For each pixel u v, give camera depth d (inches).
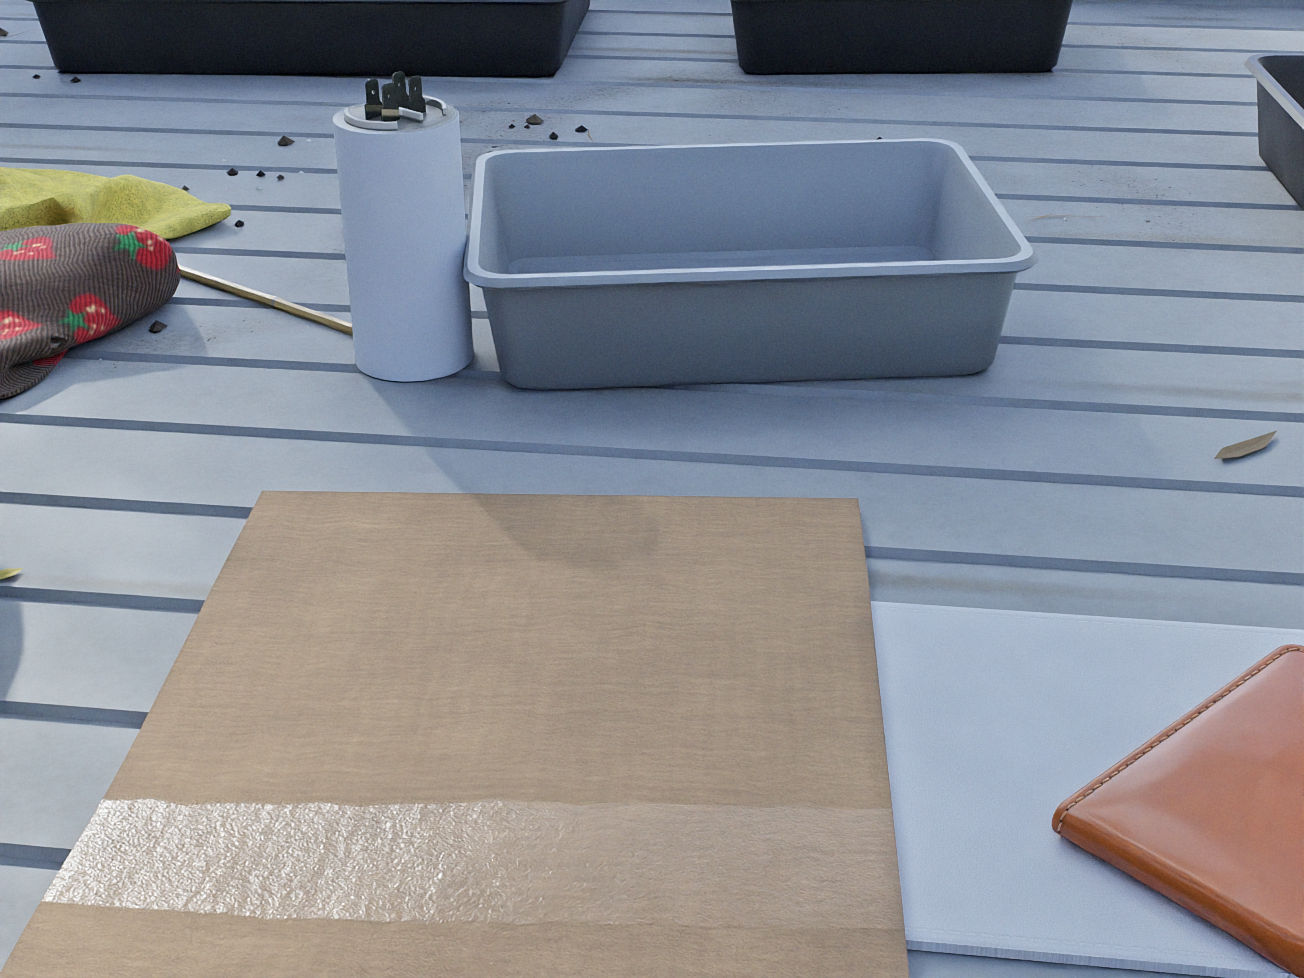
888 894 18.16
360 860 18.80
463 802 19.59
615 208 34.09
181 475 27.05
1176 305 32.53
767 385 29.67
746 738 20.52
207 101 45.02
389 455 27.56
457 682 21.70
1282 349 30.77
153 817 19.50
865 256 34.40
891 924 17.77
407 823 19.32
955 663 22.13
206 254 35.30
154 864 18.74
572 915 17.96
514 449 27.94
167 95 45.30
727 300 28.68
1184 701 21.37
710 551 24.36
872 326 29.13
